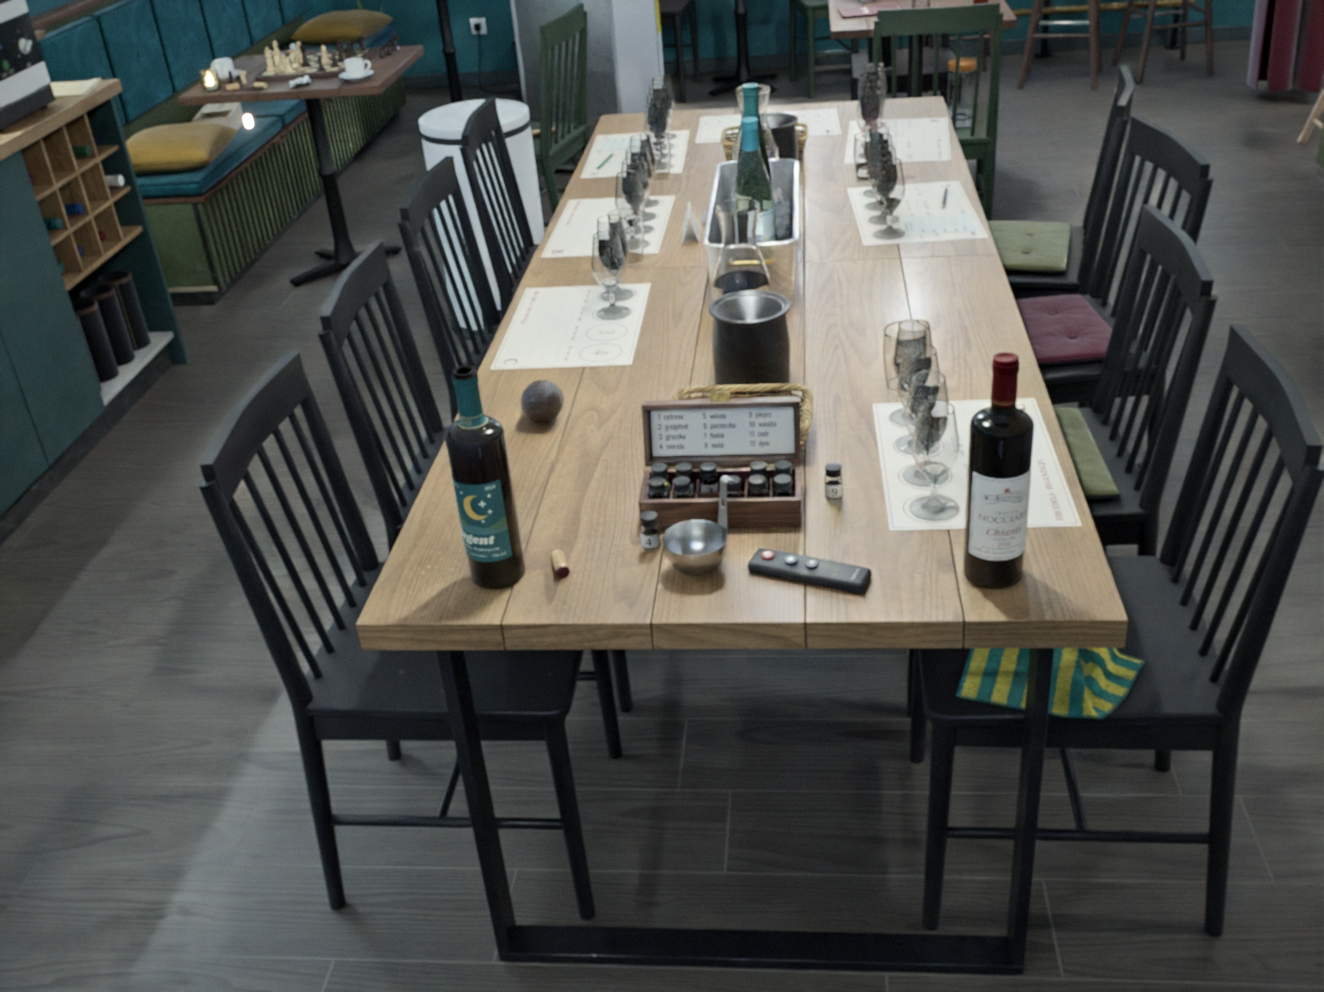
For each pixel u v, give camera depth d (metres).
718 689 2.676
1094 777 2.379
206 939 2.219
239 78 4.575
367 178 6.004
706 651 2.787
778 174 2.778
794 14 6.741
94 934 2.249
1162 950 2.047
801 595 1.640
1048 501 1.781
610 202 3.033
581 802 2.428
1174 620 2.025
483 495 1.631
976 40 7.025
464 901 2.245
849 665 2.709
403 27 7.282
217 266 4.689
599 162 3.314
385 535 3.298
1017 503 1.557
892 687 2.638
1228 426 1.965
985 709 1.884
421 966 2.134
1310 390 3.563
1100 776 2.380
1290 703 2.506
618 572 1.717
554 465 1.979
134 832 2.455
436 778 2.515
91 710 2.782
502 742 2.589
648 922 2.174
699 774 2.467
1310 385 3.587
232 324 4.599
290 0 6.438
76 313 3.841
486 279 3.193
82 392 3.709
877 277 2.515
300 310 4.662
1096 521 2.306
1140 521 2.312
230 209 4.803
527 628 1.640
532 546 1.788
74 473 3.722
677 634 1.622
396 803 2.465
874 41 4.118
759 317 2.123
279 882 2.317
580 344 2.355
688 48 7.191
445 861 2.328
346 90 4.333
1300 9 5.685
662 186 3.106
